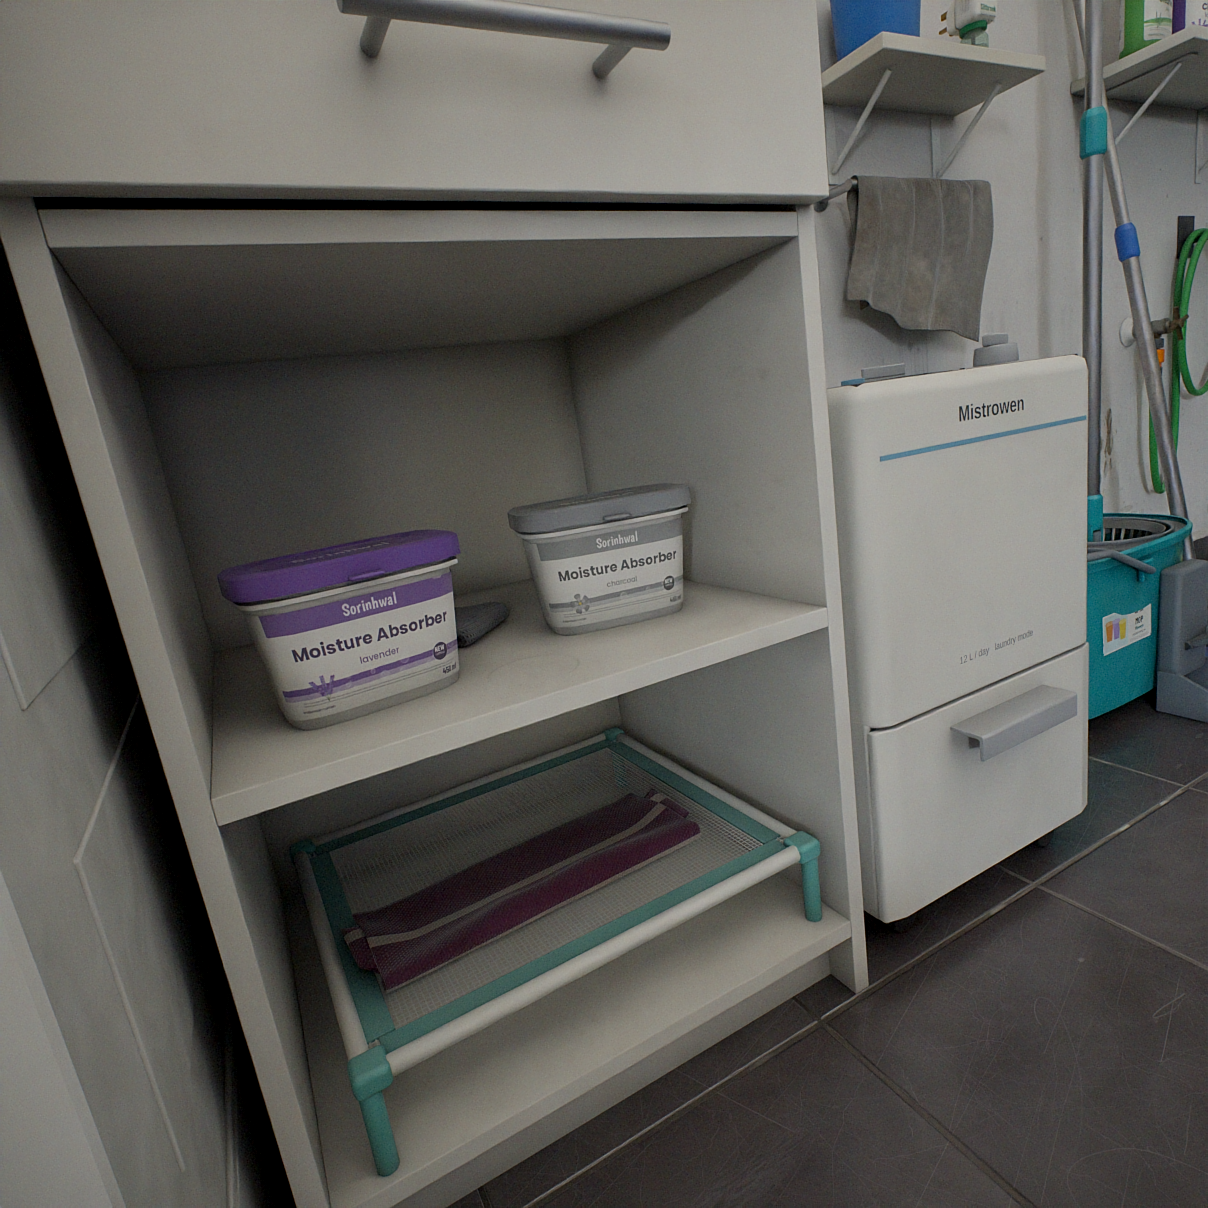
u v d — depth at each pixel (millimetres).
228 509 725
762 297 560
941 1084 562
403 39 364
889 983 665
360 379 765
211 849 390
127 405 505
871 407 575
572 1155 550
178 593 517
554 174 409
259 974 411
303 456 750
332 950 583
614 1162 540
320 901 655
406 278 473
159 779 487
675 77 435
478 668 550
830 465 557
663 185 441
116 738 402
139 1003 308
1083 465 715
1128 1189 473
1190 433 1594
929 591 635
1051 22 1214
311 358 741
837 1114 551
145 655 364
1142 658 1068
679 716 830
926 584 632
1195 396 1583
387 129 366
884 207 1010
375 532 793
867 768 653
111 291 406
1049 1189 479
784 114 474
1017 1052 579
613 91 418
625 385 767
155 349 583
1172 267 1475
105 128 315
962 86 1027
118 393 465
